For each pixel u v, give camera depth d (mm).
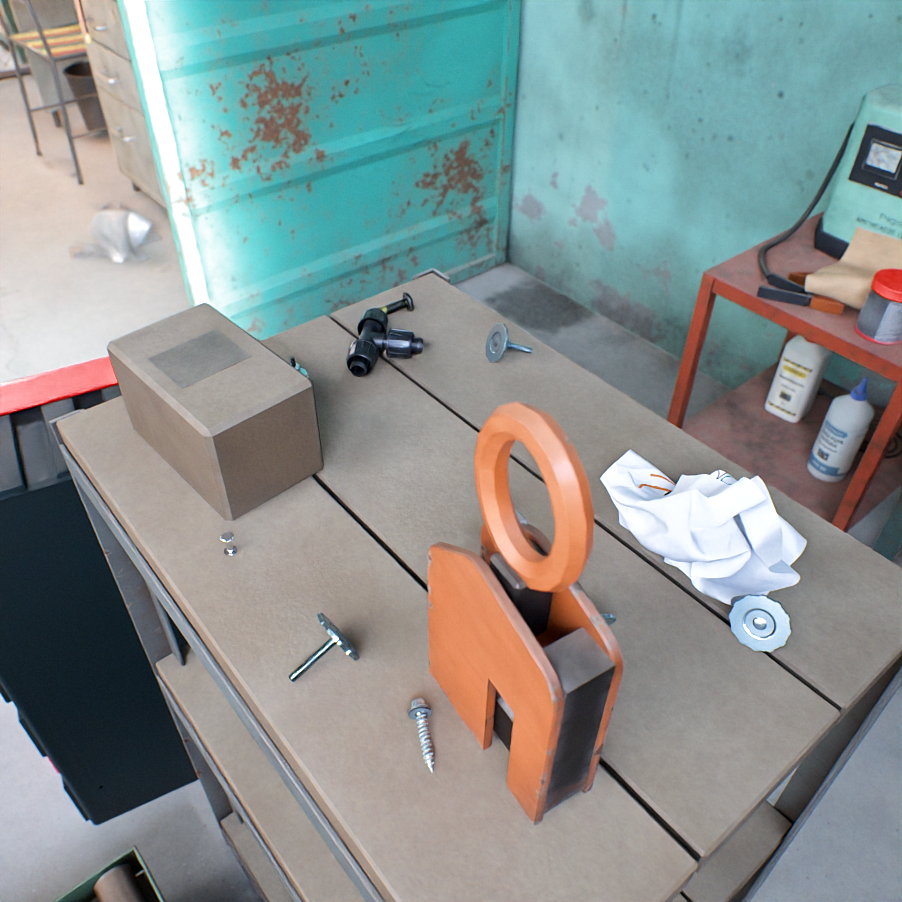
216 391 568
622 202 2155
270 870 1148
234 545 580
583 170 2215
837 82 1599
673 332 2209
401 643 519
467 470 642
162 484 626
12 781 1330
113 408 696
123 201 2961
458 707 476
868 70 1546
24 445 913
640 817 436
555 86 2167
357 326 797
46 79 3372
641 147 2032
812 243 1522
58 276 2554
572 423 687
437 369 744
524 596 371
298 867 757
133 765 1228
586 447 665
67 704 1080
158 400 577
